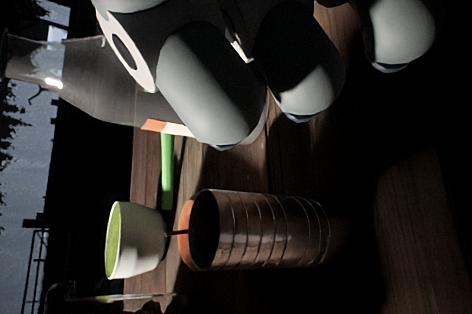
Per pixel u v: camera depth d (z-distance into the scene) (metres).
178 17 0.084
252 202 0.159
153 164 0.596
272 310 0.245
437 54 0.180
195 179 0.409
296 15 0.099
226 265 0.152
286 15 0.099
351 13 0.211
